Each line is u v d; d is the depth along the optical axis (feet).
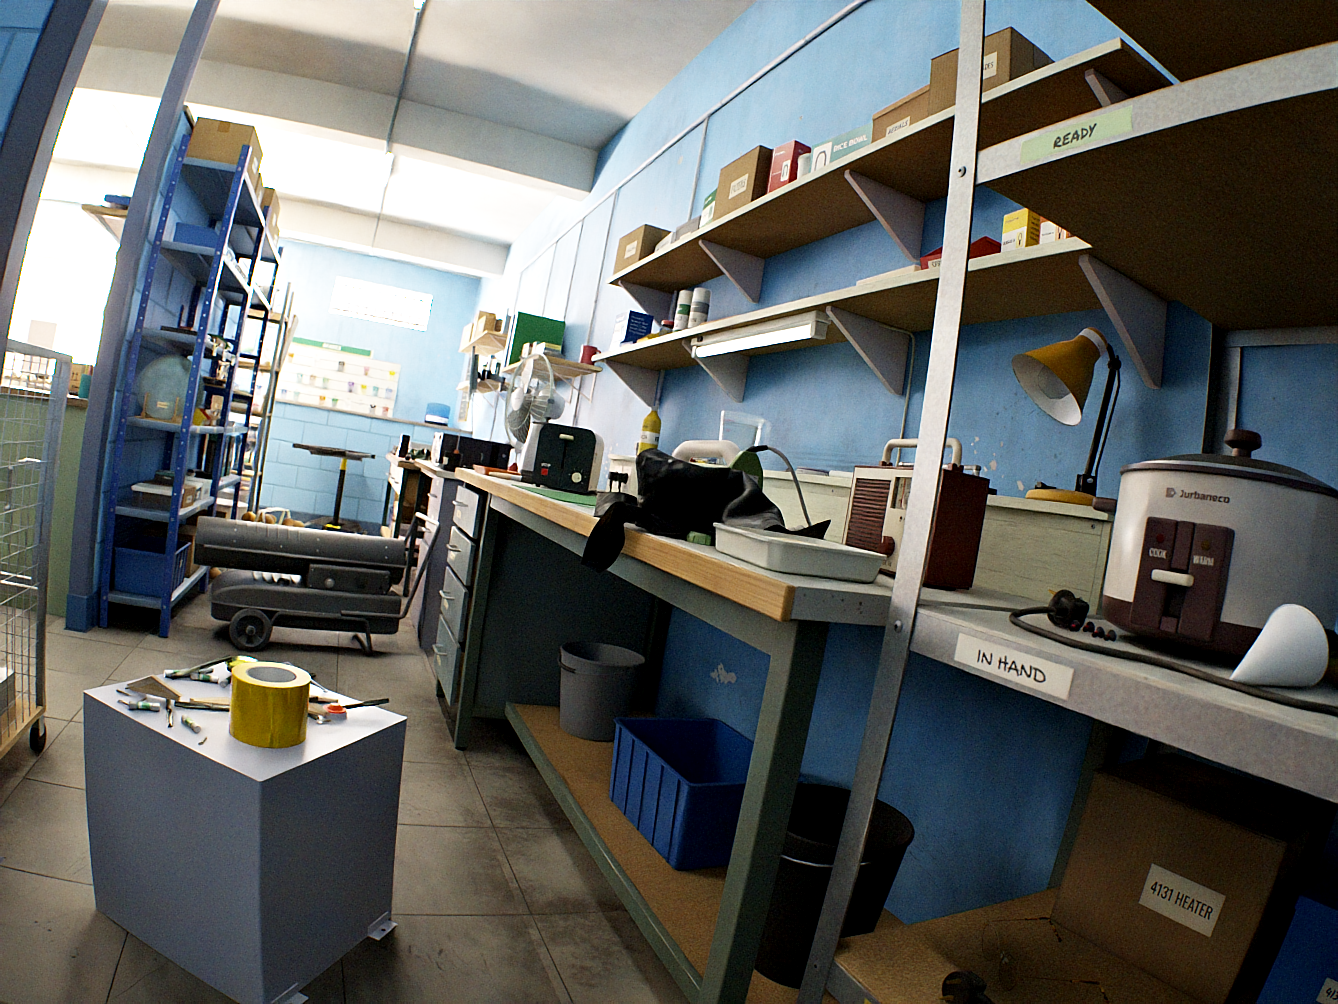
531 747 6.697
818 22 7.225
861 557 2.783
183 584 9.878
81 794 4.592
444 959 4.114
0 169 3.006
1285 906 2.015
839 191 5.538
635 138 12.494
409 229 21.608
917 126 4.317
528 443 8.788
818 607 2.407
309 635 10.548
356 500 21.774
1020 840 3.833
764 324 5.961
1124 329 3.324
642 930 4.156
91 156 16.555
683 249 7.770
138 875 3.331
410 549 14.766
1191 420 3.298
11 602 7.949
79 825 4.196
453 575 8.560
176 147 8.331
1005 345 4.551
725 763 6.019
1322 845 2.148
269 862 3.195
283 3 9.591
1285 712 1.243
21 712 4.757
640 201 11.650
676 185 10.301
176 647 8.500
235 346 11.403
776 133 7.777
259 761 3.309
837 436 6.107
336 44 10.941
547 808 6.650
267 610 9.351
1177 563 1.883
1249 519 1.782
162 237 8.311
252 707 3.451
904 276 4.305
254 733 3.455
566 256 15.557
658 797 5.067
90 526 7.981
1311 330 2.683
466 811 6.247
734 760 5.919
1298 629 1.525
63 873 3.611
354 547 10.271
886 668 2.344
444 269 26.914
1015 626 2.161
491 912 4.767
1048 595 3.274
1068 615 2.278
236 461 16.912
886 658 2.353
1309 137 1.459
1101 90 3.198
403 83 12.216
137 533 10.175
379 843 4.216
